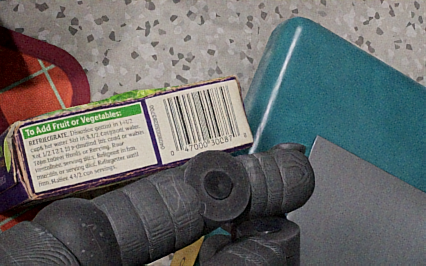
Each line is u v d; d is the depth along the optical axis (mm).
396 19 446
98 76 386
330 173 385
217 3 411
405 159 401
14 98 369
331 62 394
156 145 313
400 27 446
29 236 181
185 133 317
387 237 391
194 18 406
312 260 376
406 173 400
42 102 373
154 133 314
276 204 213
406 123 404
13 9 377
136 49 394
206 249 273
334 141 389
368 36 438
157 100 316
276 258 212
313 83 389
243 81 410
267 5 420
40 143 298
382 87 402
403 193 397
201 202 201
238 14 414
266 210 213
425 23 452
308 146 384
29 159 296
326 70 392
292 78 386
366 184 391
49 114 301
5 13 375
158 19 400
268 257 211
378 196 392
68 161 301
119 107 312
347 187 387
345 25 434
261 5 419
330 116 390
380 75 402
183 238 200
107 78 388
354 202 387
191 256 364
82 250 185
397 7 447
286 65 387
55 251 180
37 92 373
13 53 372
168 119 316
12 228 186
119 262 190
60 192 299
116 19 393
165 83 397
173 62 400
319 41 393
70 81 379
